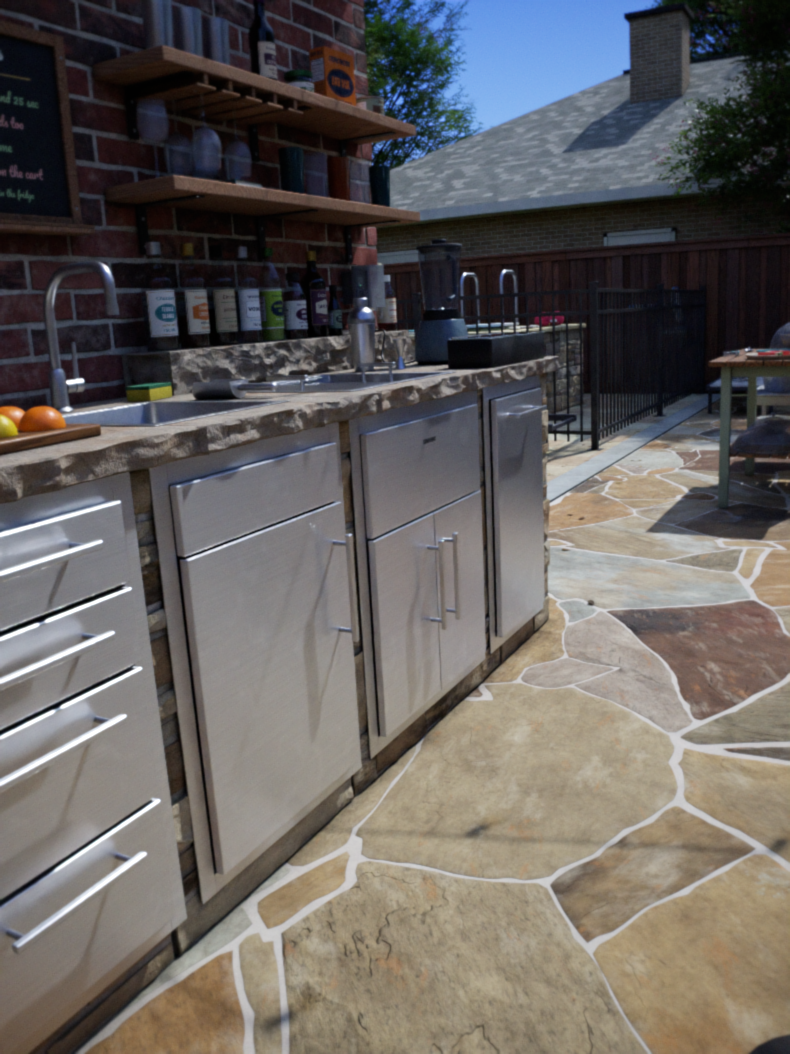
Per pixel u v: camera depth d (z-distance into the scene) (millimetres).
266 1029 1427
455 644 2496
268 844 1812
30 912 1265
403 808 2072
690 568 3802
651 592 3518
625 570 3828
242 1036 1415
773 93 10388
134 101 2236
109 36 2157
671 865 1796
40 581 1250
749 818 1941
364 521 2061
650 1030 1377
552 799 2073
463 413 2449
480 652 2656
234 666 1645
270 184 2759
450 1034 1397
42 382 2069
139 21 2241
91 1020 1417
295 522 1784
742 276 10379
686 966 1511
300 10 2826
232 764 1658
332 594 1922
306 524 1818
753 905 1655
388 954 1590
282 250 2838
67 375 2131
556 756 2273
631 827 1944
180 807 1572
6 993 1234
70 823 1323
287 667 1793
